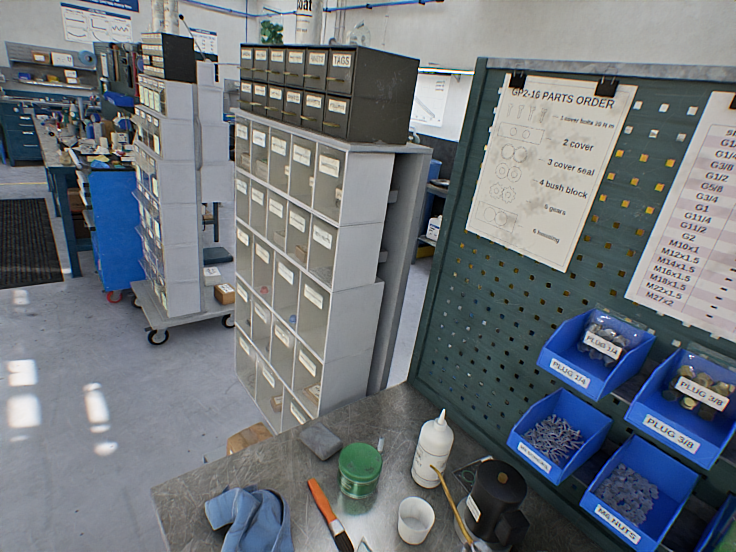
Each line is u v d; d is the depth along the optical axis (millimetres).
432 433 838
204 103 2194
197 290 2607
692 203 619
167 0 1988
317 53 874
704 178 604
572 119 735
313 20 988
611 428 770
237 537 677
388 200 1023
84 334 2632
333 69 839
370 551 651
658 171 649
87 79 6433
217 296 2866
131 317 2874
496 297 926
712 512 660
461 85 4298
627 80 662
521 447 740
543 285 832
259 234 1243
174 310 2568
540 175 798
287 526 743
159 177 2203
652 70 625
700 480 670
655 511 671
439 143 4649
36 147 5953
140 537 1562
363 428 1011
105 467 1807
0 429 1911
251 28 7567
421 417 1073
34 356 2386
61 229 4096
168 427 2051
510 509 726
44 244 3717
